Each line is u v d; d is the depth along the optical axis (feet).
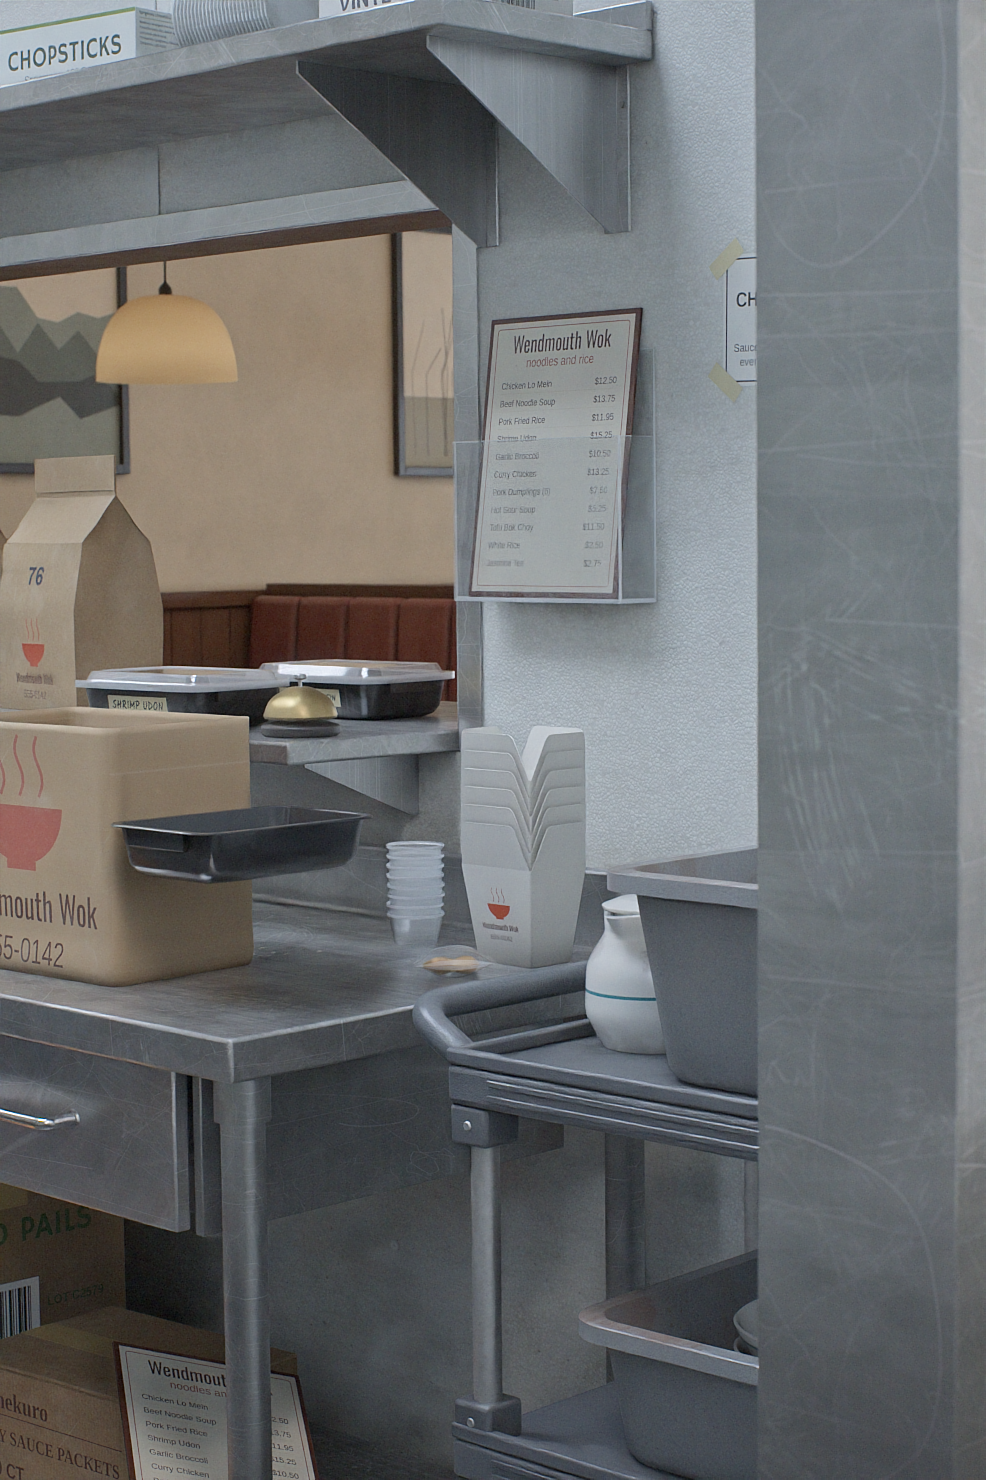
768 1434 4.698
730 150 8.762
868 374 4.399
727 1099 6.989
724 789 8.961
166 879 8.675
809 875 4.554
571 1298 9.616
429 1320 10.148
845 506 4.450
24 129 10.335
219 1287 11.027
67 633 10.739
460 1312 10.026
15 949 8.845
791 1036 4.604
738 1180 9.030
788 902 4.590
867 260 4.385
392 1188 8.566
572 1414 7.977
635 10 8.955
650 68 8.978
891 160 4.338
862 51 4.363
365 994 8.373
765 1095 4.653
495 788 8.801
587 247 9.230
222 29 9.476
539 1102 7.452
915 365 4.333
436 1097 8.685
